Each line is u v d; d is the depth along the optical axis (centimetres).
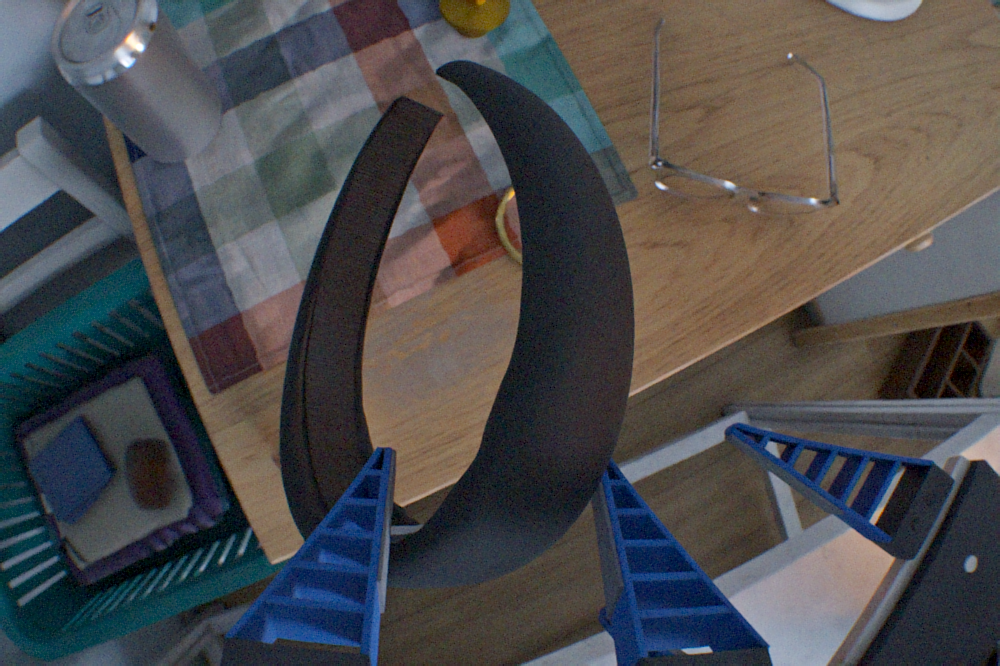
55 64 47.5
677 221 45.9
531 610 134.0
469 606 132.7
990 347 138.8
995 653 16.5
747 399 142.5
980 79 51.2
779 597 51.9
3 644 61.9
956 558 17.4
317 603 13.1
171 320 41.5
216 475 81.1
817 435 143.9
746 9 48.2
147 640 101.4
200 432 81.8
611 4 46.8
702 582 14.7
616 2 46.8
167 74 32.1
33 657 67.0
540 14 46.0
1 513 69.7
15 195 50.6
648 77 46.5
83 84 27.9
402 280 43.3
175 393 78.9
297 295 42.6
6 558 66.7
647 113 46.3
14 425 78.0
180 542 83.7
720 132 46.8
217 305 41.9
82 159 54.7
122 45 27.3
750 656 12.8
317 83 43.7
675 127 46.4
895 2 48.0
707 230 46.1
